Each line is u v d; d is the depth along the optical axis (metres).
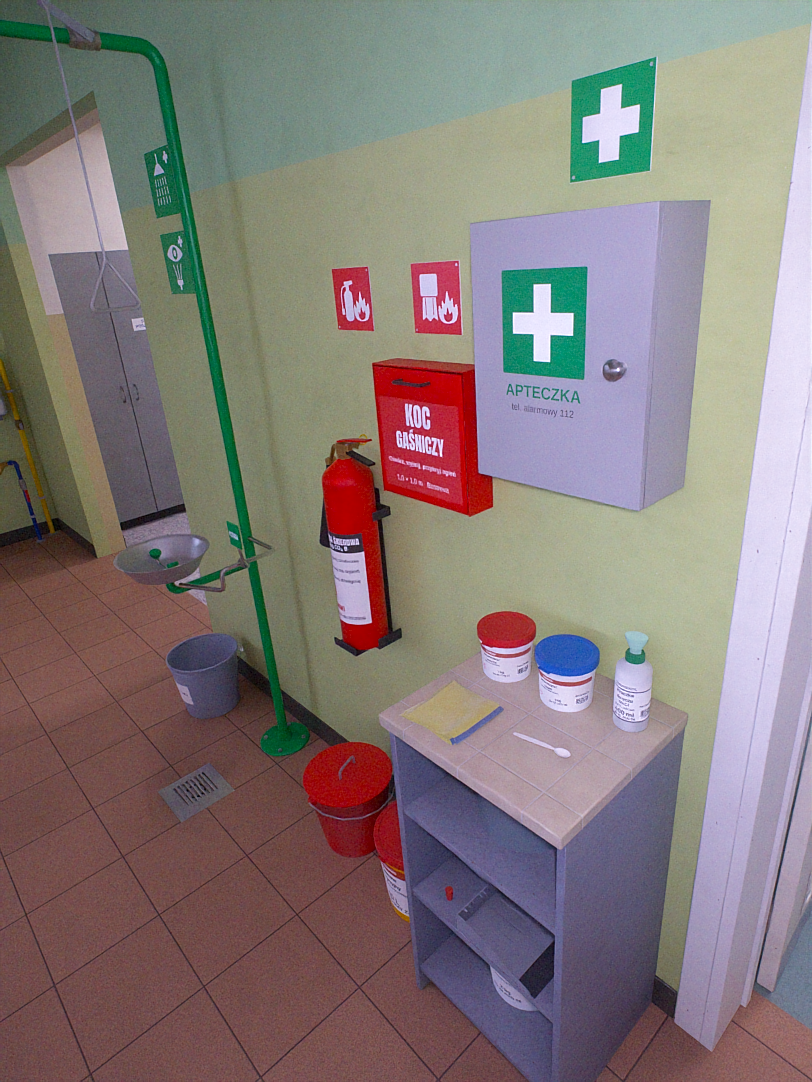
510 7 1.106
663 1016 1.617
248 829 2.258
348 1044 1.612
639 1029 1.594
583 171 1.100
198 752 2.639
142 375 4.792
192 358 2.443
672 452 1.088
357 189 1.517
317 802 2.024
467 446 1.406
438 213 1.363
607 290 0.980
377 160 1.442
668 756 1.289
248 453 2.350
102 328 4.533
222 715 2.848
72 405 4.210
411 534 1.784
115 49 1.687
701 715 1.275
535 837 1.316
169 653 2.835
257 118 1.706
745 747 1.211
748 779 1.228
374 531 1.807
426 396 1.448
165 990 1.767
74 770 2.594
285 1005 1.709
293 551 2.332
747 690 1.171
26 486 4.787
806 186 0.870
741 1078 1.484
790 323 0.936
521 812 1.102
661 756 1.264
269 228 1.821
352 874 2.062
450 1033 1.618
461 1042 1.598
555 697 1.319
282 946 1.859
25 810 2.414
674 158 0.992
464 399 1.366
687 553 1.187
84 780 2.538
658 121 0.992
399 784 1.439
